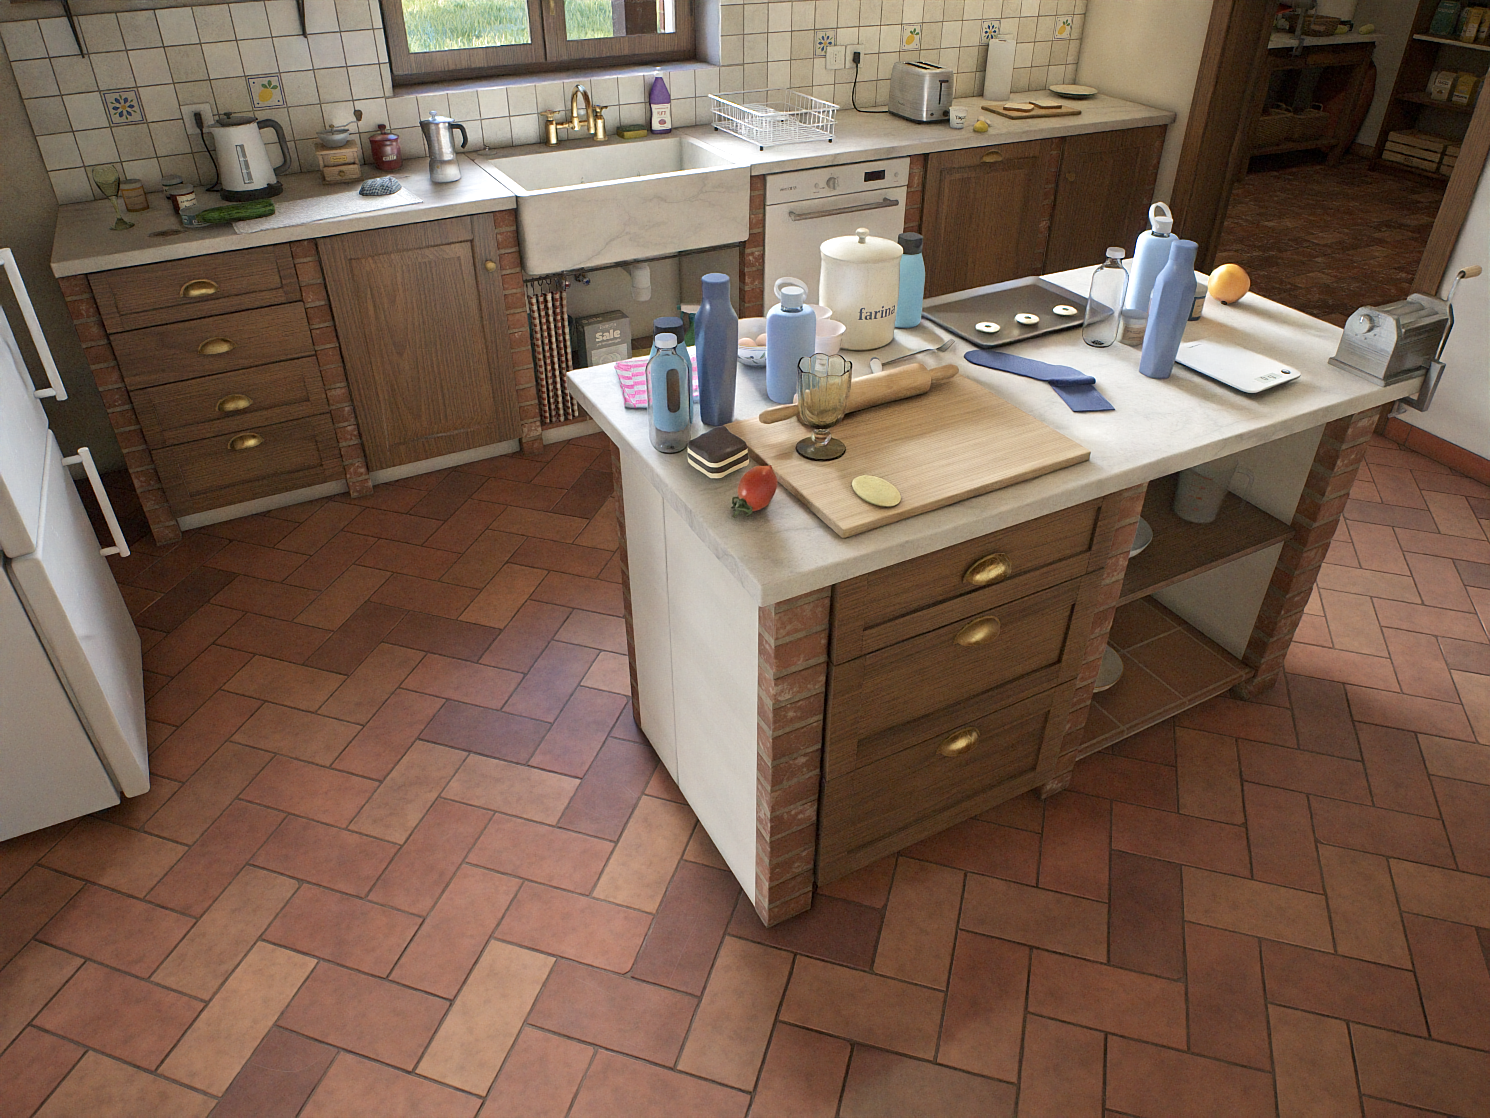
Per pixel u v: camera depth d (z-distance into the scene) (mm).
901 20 3995
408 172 3256
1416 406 2043
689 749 2132
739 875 2059
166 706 2498
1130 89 4295
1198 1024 1822
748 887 2028
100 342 2725
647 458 1705
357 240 2897
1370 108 7230
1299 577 2319
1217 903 2037
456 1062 1761
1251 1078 1736
